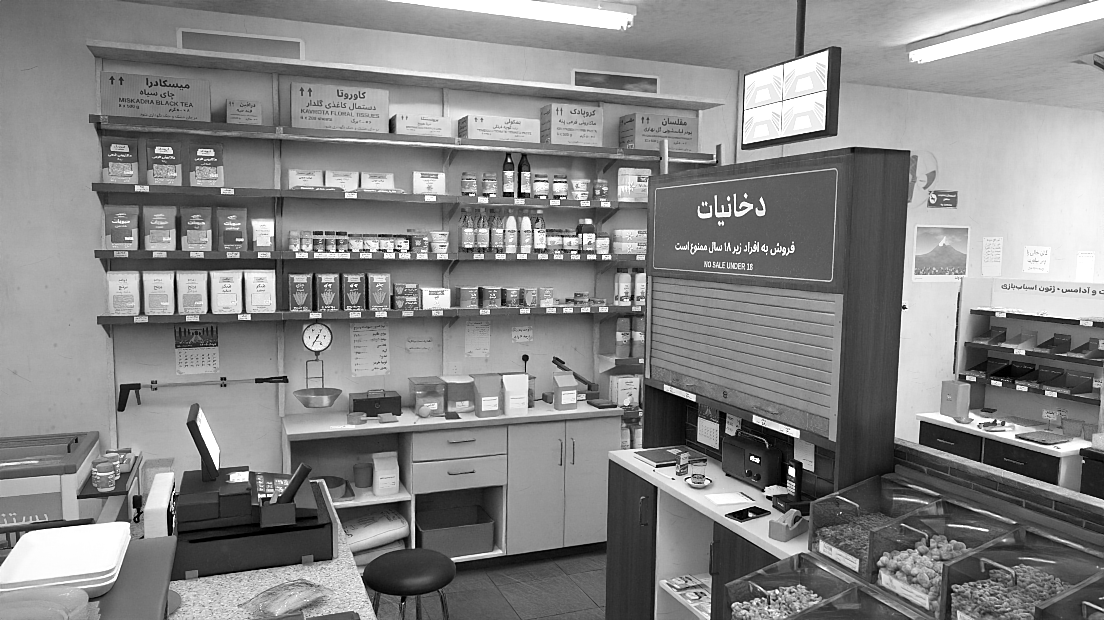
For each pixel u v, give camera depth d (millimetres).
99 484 2307
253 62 3760
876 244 2285
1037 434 3923
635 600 3175
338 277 3990
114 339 3861
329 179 4106
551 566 4364
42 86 3669
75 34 3699
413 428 4022
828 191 2324
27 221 3696
